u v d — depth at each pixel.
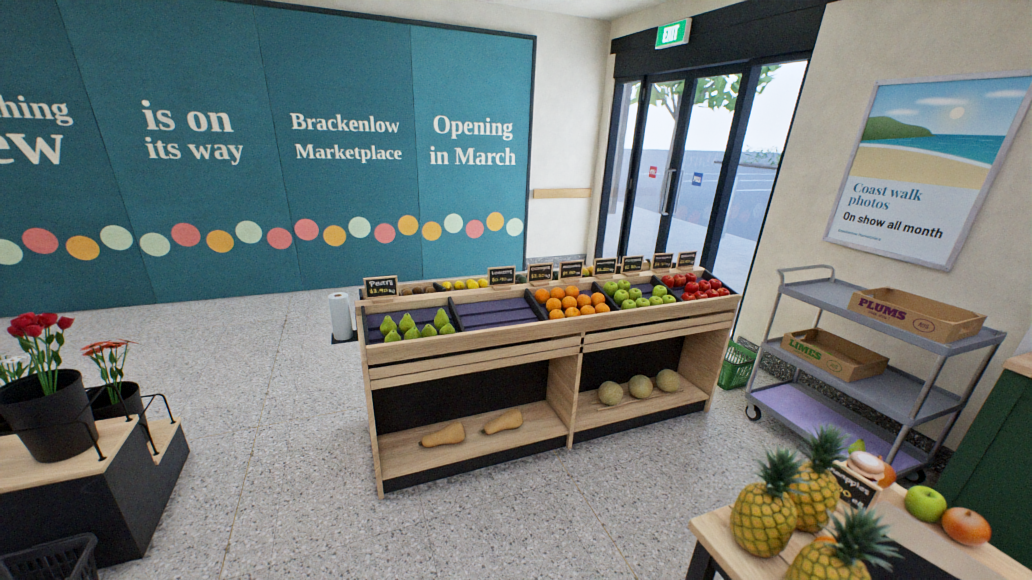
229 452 2.145
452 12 3.777
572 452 2.243
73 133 3.142
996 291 1.945
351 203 4.044
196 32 3.177
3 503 1.368
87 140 3.185
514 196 4.634
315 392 2.644
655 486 2.050
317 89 3.594
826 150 2.557
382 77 3.737
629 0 3.623
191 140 3.414
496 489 1.994
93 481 1.445
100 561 1.564
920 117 2.118
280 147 3.657
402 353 1.652
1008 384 1.518
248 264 3.918
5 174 3.093
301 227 3.963
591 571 1.642
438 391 2.164
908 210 2.207
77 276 3.481
